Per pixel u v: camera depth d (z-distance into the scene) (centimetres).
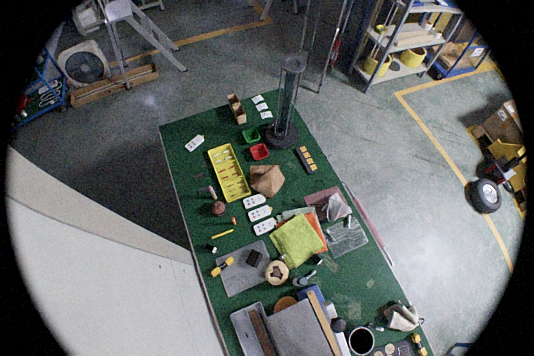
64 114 211.5
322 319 73.7
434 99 233.9
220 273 85.1
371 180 190.5
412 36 195.1
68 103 217.6
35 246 20.2
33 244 20.0
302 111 218.3
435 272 160.5
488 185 180.4
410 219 177.4
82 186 180.2
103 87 223.6
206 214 94.6
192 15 282.6
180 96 222.0
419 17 228.6
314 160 106.6
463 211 181.2
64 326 19.5
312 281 85.2
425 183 191.0
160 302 46.2
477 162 202.6
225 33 265.8
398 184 189.7
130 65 240.7
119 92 223.6
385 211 179.6
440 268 161.7
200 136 108.8
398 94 233.4
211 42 258.0
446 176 194.7
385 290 84.2
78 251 27.5
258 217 93.5
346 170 193.6
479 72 263.9
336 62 244.2
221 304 81.0
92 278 28.2
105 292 29.7
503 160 180.9
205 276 84.8
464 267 161.8
